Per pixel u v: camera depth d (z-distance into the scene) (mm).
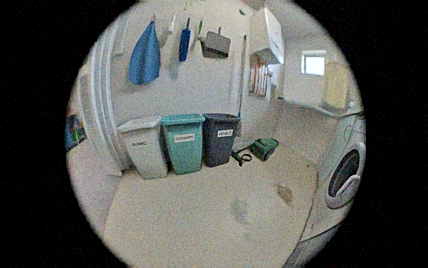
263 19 299
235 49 612
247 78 831
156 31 260
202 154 983
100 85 186
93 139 231
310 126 885
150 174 540
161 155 554
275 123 1558
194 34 407
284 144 1438
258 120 1220
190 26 348
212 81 695
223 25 424
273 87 1043
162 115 627
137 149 419
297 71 841
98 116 245
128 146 376
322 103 601
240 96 897
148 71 391
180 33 359
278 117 1516
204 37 453
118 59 215
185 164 659
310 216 213
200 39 453
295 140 1200
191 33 393
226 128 685
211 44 480
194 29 378
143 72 371
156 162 528
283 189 545
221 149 766
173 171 708
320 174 444
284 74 1111
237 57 666
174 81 556
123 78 321
